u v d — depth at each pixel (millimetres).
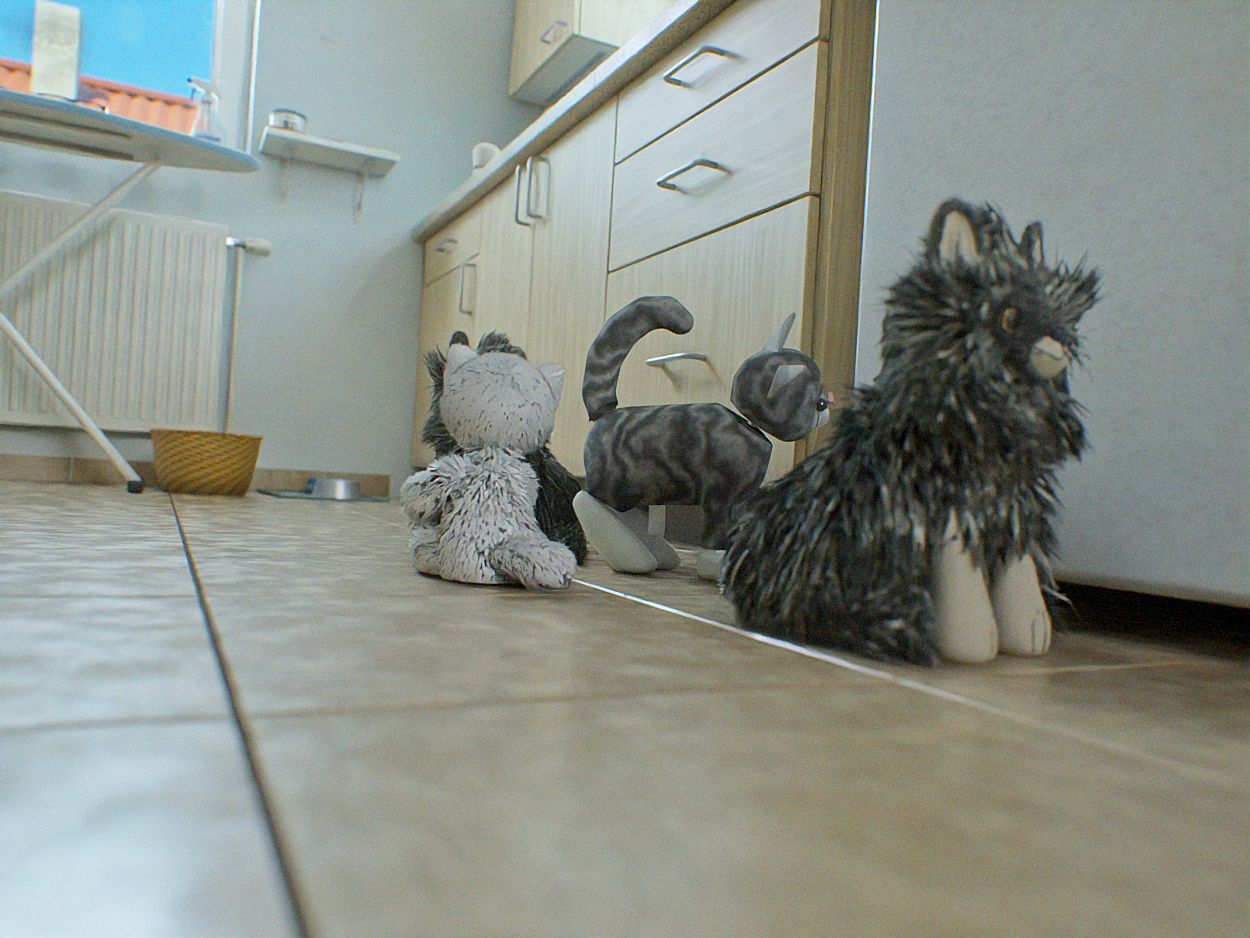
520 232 2161
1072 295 622
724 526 969
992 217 600
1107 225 728
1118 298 716
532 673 470
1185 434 663
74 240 2467
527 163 2145
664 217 1533
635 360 1597
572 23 2591
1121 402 709
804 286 1187
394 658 486
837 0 1190
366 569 887
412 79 2948
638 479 1000
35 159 2499
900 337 579
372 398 2911
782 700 443
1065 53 772
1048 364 576
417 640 540
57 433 2533
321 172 2830
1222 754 392
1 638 477
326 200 2838
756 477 979
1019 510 617
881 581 571
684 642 588
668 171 1530
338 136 2850
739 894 230
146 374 2546
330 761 313
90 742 318
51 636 490
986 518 601
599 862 244
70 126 2169
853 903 229
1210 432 647
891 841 271
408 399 2961
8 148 2471
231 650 482
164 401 2570
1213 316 650
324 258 2838
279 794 279
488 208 2390
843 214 1185
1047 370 579
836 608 581
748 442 967
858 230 1197
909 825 285
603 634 600
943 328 548
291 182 2791
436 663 480
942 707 449
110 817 254
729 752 352
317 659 472
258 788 289
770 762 342
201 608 619
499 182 2314
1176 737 417
